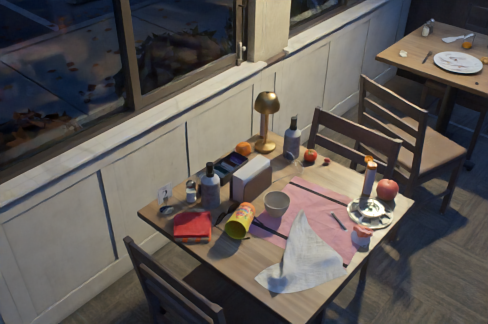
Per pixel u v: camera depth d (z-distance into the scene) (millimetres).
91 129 2134
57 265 2193
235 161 2068
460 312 2411
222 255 1695
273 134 2279
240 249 1718
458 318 2384
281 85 2986
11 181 1887
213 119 2624
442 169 2642
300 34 3015
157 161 2419
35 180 1894
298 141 2078
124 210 2382
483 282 2558
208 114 2574
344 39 3376
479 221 2914
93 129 2134
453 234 2828
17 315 2123
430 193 3108
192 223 1791
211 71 2545
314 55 3156
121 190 2309
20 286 2069
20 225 1952
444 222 2904
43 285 2178
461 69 2798
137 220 2487
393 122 2467
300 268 1643
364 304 2442
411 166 2561
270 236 1767
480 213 2969
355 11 3328
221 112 2652
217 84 2508
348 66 3592
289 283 1593
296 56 2979
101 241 2348
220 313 1400
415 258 2682
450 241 2784
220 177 1957
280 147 2199
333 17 3239
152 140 2330
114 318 2362
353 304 2441
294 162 2113
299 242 1736
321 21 3156
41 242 2069
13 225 1926
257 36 2627
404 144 2469
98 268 2410
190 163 2614
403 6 3880
